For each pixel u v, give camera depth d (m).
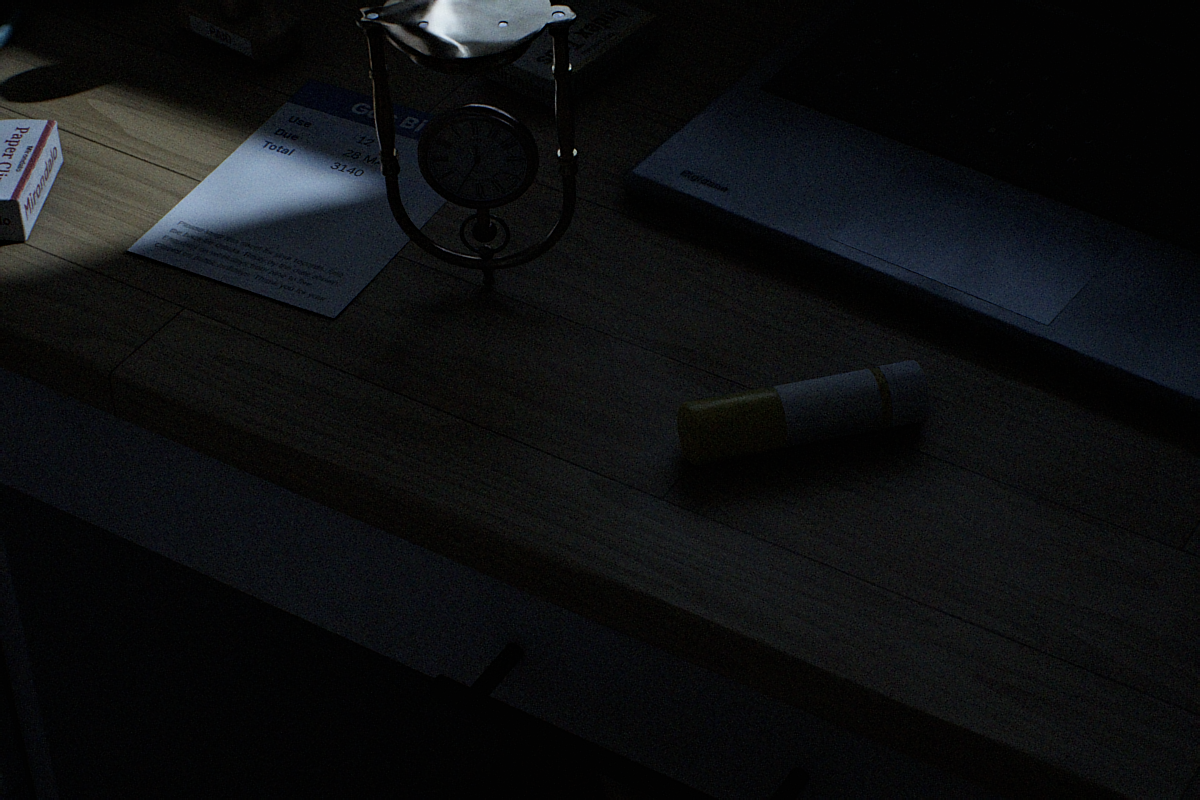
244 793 1.539
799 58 1.220
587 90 1.227
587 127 1.206
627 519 1.008
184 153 1.196
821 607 0.971
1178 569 0.983
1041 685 0.939
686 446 1.026
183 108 1.223
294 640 1.529
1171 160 1.154
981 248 1.110
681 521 1.007
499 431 1.048
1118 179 1.144
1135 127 1.175
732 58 1.248
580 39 1.232
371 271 1.126
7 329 1.102
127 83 1.240
